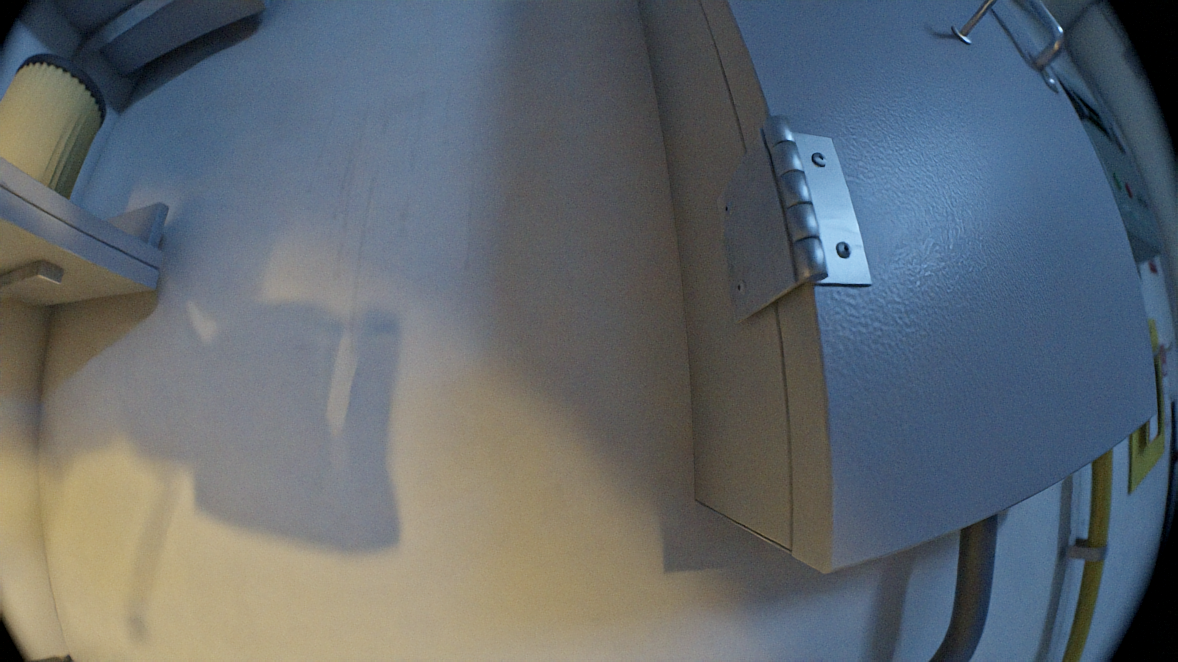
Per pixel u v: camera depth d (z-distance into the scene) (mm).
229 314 257
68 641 167
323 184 280
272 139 293
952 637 160
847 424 108
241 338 253
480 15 323
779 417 137
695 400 237
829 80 139
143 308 257
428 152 286
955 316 116
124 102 323
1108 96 370
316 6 338
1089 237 130
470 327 256
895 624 208
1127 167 261
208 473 230
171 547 214
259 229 272
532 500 233
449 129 290
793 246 116
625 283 263
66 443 225
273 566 217
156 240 240
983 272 121
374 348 252
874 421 108
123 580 201
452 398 246
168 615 199
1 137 87
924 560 219
